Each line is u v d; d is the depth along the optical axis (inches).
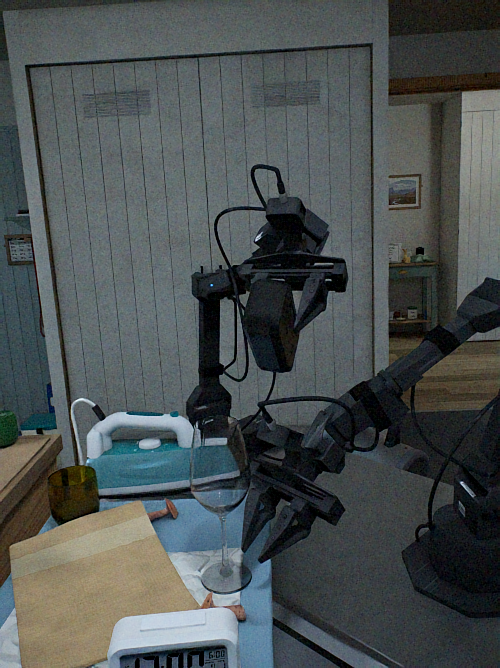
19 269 143.48
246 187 108.75
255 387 117.07
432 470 118.09
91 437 41.56
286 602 33.26
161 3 101.04
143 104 106.01
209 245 111.23
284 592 33.74
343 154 107.06
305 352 115.26
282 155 107.36
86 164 108.59
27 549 34.11
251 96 105.31
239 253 111.41
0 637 27.48
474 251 213.36
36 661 25.40
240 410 118.44
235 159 107.72
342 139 106.50
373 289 111.65
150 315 114.44
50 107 106.59
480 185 208.44
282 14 100.93
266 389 117.10
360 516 41.46
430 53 130.64
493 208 209.93
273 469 31.21
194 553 33.36
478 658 28.19
